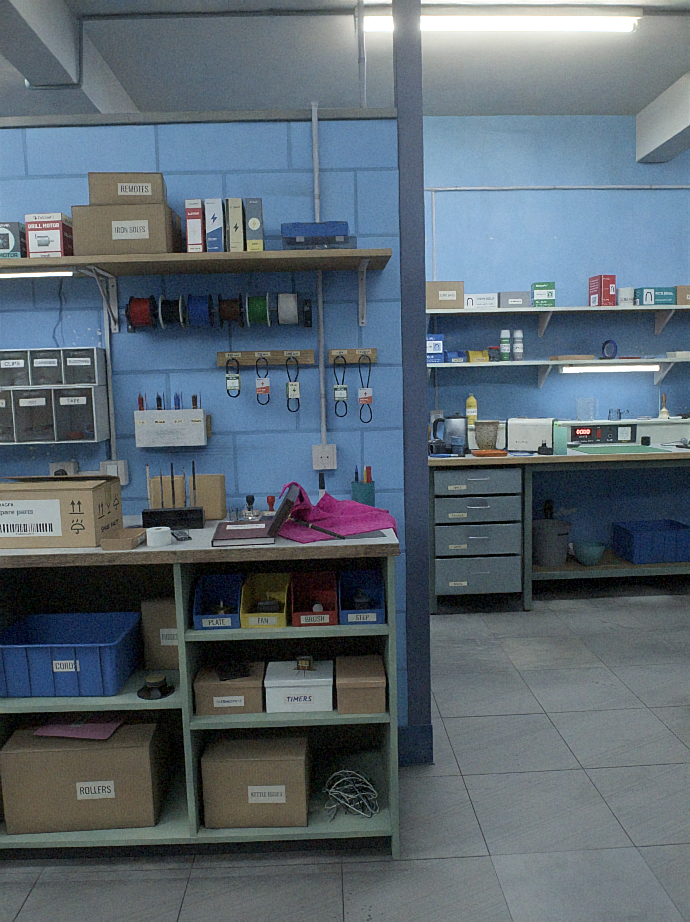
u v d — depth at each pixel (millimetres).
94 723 1983
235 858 1920
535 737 2533
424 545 2298
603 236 4340
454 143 4252
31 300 2166
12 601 2079
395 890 1782
